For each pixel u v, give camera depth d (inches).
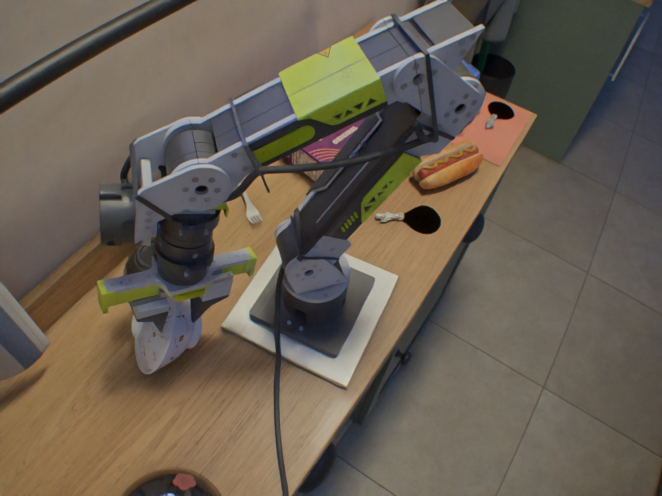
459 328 66.98
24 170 20.65
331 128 15.56
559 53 74.98
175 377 24.89
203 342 26.18
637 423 59.12
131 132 25.39
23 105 18.96
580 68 74.48
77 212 24.86
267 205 32.32
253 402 24.33
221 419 23.71
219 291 22.02
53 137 21.17
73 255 25.88
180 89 26.94
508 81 73.20
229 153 15.31
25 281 23.88
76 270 25.88
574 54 73.51
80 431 22.82
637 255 76.56
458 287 71.09
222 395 24.46
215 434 23.24
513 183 85.02
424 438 57.60
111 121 23.77
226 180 15.99
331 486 53.82
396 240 31.06
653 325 68.42
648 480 54.51
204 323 26.87
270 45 32.07
